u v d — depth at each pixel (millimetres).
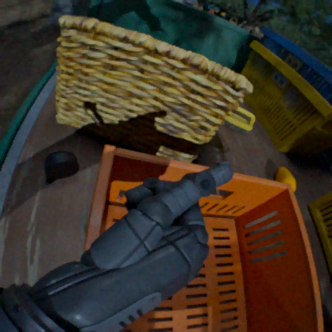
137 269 70
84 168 368
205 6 7603
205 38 843
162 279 73
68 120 392
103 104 360
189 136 385
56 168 293
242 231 372
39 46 1649
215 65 263
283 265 253
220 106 318
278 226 292
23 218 263
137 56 269
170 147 413
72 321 51
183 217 100
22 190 289
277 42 642
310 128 574
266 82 745
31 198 289
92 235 150
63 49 266
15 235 240
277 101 697
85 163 376
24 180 301
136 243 75
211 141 570
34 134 366
